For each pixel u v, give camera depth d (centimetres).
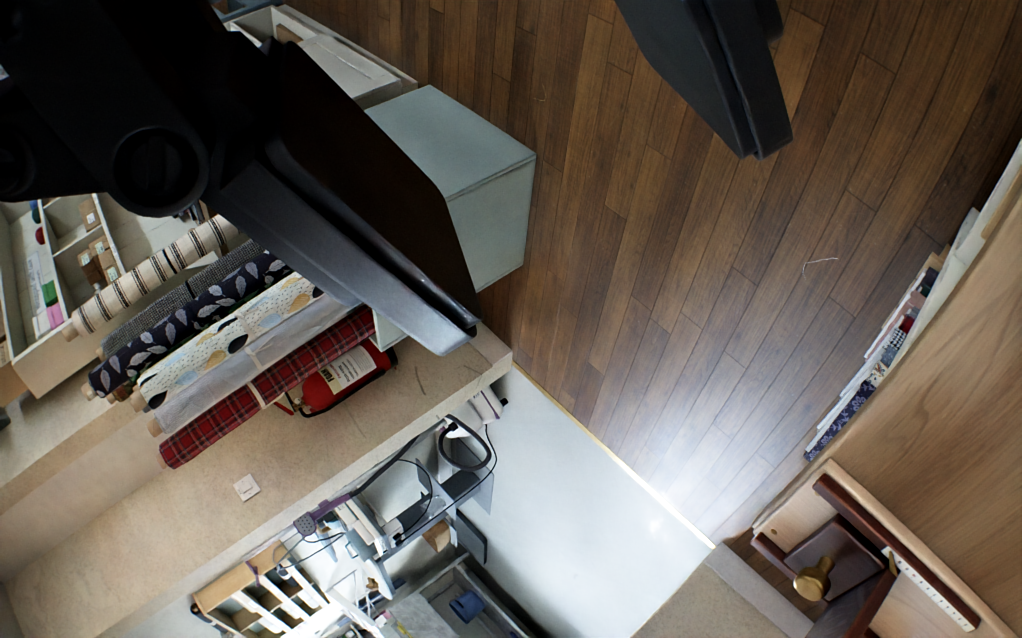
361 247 6.3
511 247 205.4
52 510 166.9
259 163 5.1
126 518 190.8
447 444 383.0
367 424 231.3
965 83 78.5
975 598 36.0
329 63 208.6
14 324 159.8
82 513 181.0
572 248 192.6
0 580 155.1
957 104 82.0
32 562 167.8
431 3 178.7
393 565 467.8
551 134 172.1
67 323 154.7
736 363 162.5
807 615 190.5
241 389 167.0
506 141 184.0
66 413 164.4
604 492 261.3
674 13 5.7
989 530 33.7
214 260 191.9
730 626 190.6
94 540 181.8
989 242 27.2
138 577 177.3
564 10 142.2
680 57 6.8
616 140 154.6
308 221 5.8
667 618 192.4
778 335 145.8
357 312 185.1
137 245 203.0
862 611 38.5
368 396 239.2
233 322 143.5
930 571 38.3
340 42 219.7
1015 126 74.1
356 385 229.4
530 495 329.5
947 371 32.7
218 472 210.2
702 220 146.9
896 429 38.2
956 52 76.7
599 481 259.4
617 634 350.8
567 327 217.7
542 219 196.5
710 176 137.9
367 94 195.9
